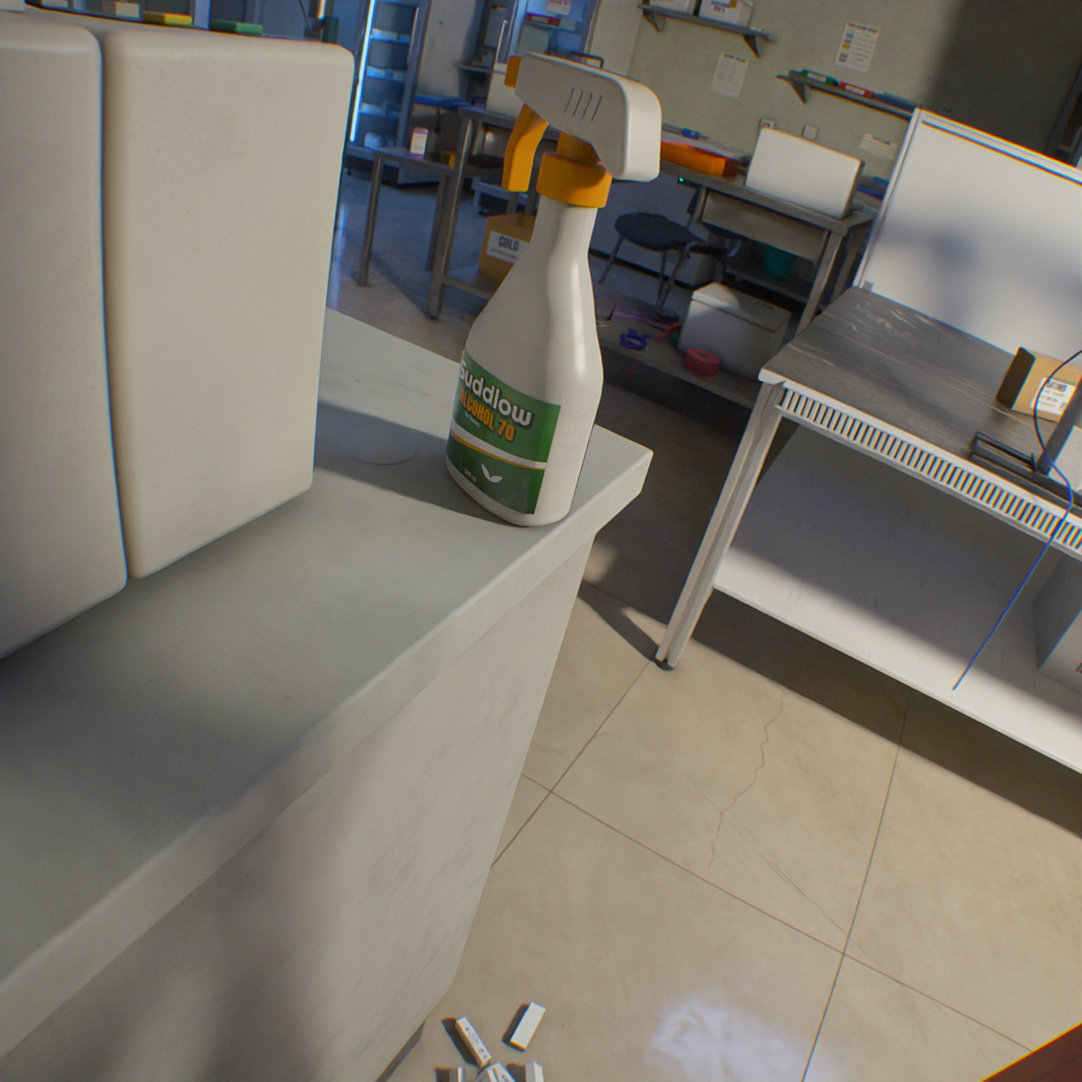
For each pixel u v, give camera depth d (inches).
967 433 51.25
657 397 116.89
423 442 17.87
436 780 17.84
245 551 13.32
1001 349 81.89
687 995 41.90
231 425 11.87
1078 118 138.79
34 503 9.04
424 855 19.98
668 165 93.87
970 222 78.09
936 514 83.78
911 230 81.96
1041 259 75.60
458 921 29.06
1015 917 49.96
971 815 58.34
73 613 10.44
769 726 63.16
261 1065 16.02
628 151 11.70
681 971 43.24
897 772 61.26
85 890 7.63
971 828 57.10
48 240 7.62
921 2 145.04
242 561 13.08
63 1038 8.42
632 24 173.91
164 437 10.70
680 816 53.58
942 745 65.14
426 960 27.31
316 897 14.38
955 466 45.99
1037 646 64.49
